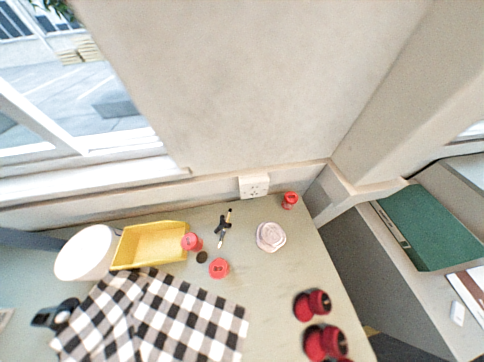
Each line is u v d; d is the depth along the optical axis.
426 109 0.191
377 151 0.274
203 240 0.414
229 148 0.316
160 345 0.277
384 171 0.308
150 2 0.131
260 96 0.232
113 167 0.340
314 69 0.212
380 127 0.261
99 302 0.316
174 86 0.197
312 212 0.571
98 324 0.292
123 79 0.178
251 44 0.174
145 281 0.346
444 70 0.166
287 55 0.191
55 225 0.448
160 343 0.279
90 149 0.348
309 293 0.333
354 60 0.210
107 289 0.325
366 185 0.349
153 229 0.410
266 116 0.266
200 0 0.137
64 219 0.428
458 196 0.527
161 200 0.400
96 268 0.311
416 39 0.186
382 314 0.494
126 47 0.154
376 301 0.515
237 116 0.255
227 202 0.496
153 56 0.166
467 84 0.151
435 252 0.415
